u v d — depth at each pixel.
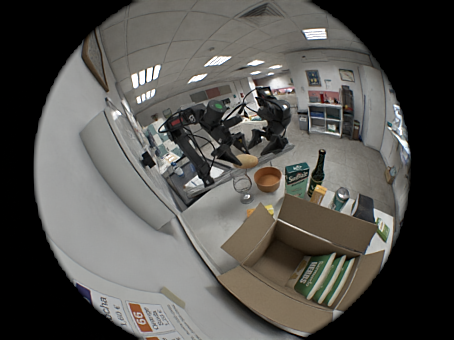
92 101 0.127
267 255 0.275
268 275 0.213
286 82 4.944
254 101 5.642
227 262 0.305
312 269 0.116
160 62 1.034
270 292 0.095
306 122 2.430
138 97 1.873
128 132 0.215
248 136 2.218
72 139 0.052
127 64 0.593
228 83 4.945
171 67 1.394
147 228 0.194
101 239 0.055
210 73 2.742
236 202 0.534
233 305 0.124
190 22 0.385
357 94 0.728
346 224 0.098
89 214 0.058
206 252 0.350
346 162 1.154
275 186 0.477
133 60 0.597
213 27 0.578
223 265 0.298
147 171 0.219
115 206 0.130
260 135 0.413
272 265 0.238
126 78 0.862
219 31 0.696
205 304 0.091
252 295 0.090
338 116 1.643
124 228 0.118
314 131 2.289
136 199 0.185
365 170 0.755
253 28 0.638
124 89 1.104
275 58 2.102
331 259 0.095
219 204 0.562
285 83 5.049
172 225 0.376
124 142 0.149
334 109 1.650
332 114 1.792
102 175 0.128
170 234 0.290
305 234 0.172
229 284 0.114
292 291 0.129
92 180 0.094
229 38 0.933
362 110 0.830
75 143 0.061
